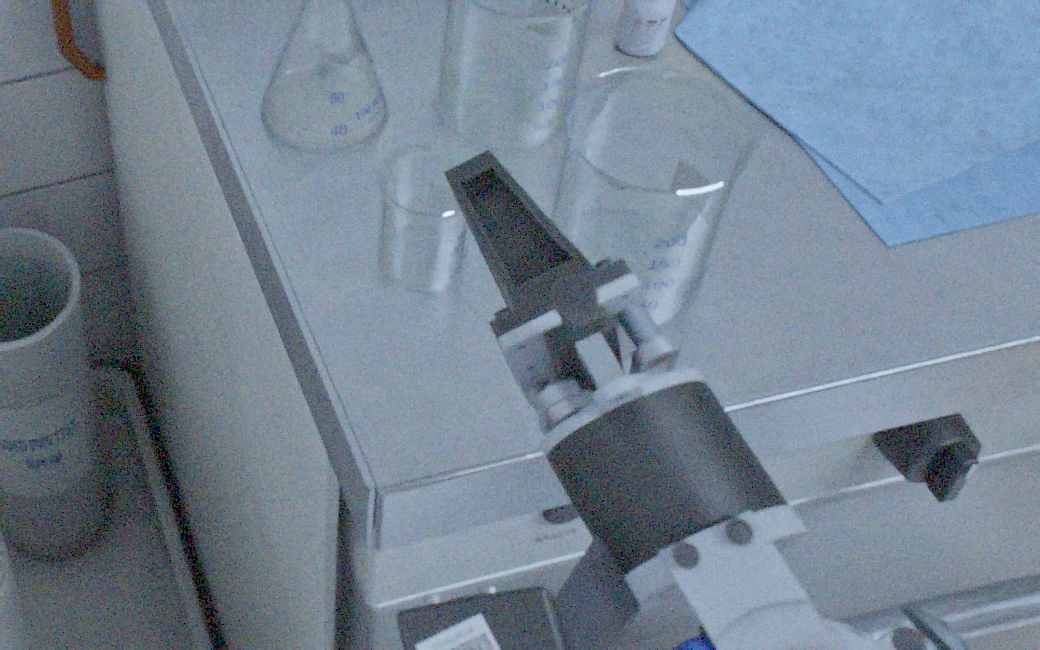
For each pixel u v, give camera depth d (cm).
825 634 40.2
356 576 74.5
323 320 66.4
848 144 70.9
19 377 127.3
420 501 60.7
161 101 94.2
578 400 45.0
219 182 78.6
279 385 74.9
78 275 128.3
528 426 61.8
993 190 68.6
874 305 64.8
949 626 41.8
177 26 81.1
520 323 44.9
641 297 45.5
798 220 68.3
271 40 80.2
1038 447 78.3
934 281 65.4
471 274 67.6
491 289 66.9
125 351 161.4
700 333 64.4
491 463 60.2
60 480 141.1
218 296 89.2
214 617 143.4
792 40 76.1
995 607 76.9
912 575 86.7
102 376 159.3
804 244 67.3
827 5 76.9
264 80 77.9
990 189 68.6
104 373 159.6
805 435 64.3
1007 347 62.5
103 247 147.6
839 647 40.0
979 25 74.4
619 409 44.4
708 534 41.8
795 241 67.5
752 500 42.9
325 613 78.8
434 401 62.9
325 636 80.8
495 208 49.7
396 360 64.6
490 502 62.2
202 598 152.0
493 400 62.8
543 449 46.8
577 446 45.0
